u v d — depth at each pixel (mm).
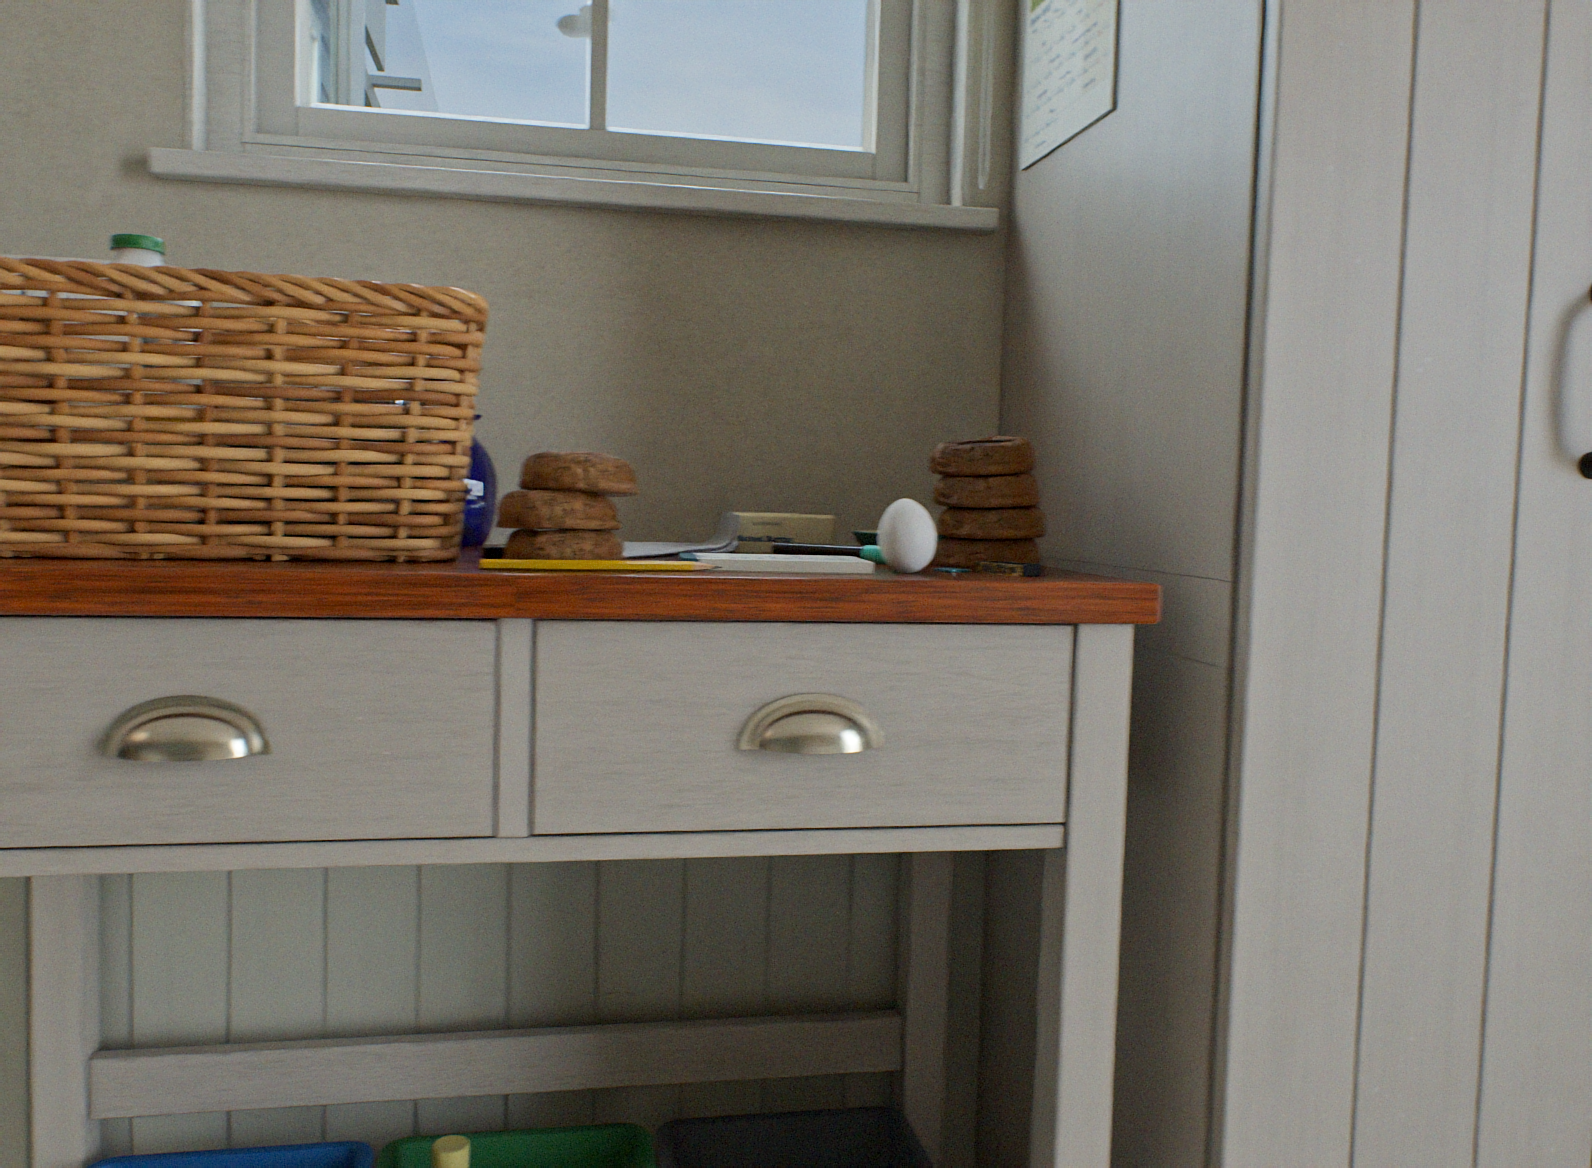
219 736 772
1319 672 875
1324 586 871
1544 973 926
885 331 1314
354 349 849
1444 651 892
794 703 857
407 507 878
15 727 770
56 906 1133
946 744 883
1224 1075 885
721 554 952
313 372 845
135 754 761
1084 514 1125
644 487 1278
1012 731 892
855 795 873
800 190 1334
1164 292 984
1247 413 869
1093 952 912
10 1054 1194
